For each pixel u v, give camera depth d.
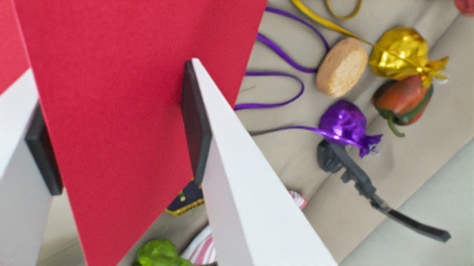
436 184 0.452
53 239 0.222
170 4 0.054
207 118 0.056
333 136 0.339
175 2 0.055
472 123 0.400
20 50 0.079
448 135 0.422
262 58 0.226
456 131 0.414
